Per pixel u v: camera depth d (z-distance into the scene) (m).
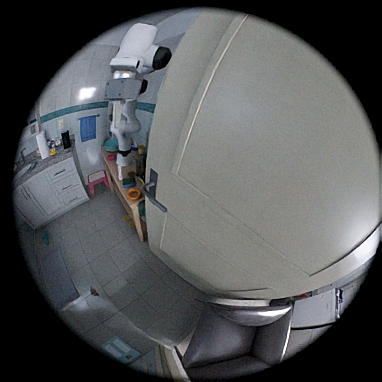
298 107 0.081
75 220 0.771
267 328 0.260
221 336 0.283
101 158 1.202
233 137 0.170
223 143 0.185
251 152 0.165
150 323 0.448
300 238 0.161
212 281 0.532
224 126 0.168
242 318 0.311
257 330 0.298
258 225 0.216
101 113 0.765
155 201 0.310
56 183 0.467
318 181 0.108
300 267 0.177
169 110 0.207
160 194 0.377
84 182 1.013
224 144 0.185
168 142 0.254
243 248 0.271
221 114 0.159
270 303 0.795
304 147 0.106
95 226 0.901
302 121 0.088
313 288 0.173
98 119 0.787
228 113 0.152
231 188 0.218
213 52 0.085
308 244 0.150
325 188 0.101
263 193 0.183
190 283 0.897
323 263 0.122
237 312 0.323
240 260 0.302
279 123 0.114
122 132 0.583
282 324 0.218
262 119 0.127
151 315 0.522
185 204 0.322
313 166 0.106
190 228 0.366
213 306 0.492
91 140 0.888
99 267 0.634
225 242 0.301
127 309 0.471
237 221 0.239
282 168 0.144
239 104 0.134
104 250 0.789
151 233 0.673
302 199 0.138
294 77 0.052
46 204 0.376
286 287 0.232
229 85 0.121
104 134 1.012
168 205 0.378
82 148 0.825
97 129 0.870
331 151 0.073
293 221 0.163
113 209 1.177
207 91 0.146
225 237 0.291
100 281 0.538
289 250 0.187
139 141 1.032
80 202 0.925
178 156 0.251
